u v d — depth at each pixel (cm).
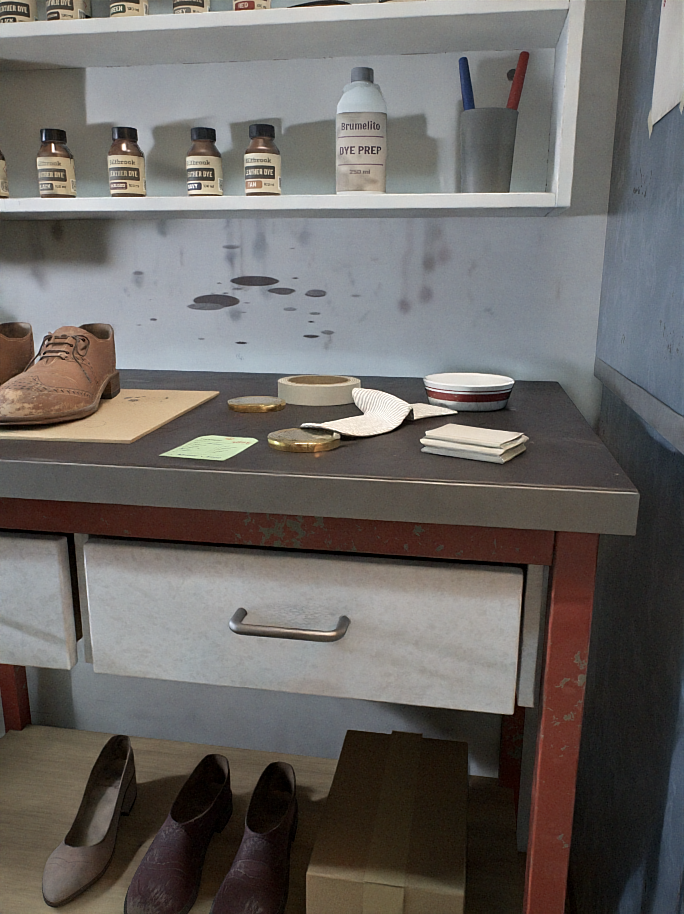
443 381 95.8
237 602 68.2
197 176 105.0
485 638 64.9
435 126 107.7
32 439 71.8
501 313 113.1
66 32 98.1
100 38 99.7
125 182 105.1
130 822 116.7
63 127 116.8
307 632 63.8
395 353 117.3
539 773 67.2
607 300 103.5
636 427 86.1
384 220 112.7
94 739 137.3
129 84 113.6
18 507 70.4
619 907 83.1
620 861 83.7
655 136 79.1
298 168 112.3
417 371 117.4
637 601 81.5
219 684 70.7
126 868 107.7
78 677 142.4
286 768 117.6
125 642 71.3
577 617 63.1
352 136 99.7
